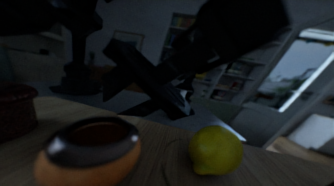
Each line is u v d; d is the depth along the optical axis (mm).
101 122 124
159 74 117
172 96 129
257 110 1508
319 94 943
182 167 149
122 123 123
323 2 1348
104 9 1815
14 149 126
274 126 1196
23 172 105
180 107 125
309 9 1392
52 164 68
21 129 143
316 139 1628
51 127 176
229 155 122
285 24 71
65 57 1747
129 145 91
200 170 125
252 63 1549
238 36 82
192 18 1466
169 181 125
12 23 90
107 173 76
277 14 69
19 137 144
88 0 201
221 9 73
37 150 131
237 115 1887
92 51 2128
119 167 83
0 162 110
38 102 252
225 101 1846
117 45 108
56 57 1706
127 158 89
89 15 253
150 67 139
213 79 1835
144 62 135
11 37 1364
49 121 191
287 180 164
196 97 1758
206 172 124
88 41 2068
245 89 1680
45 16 101
